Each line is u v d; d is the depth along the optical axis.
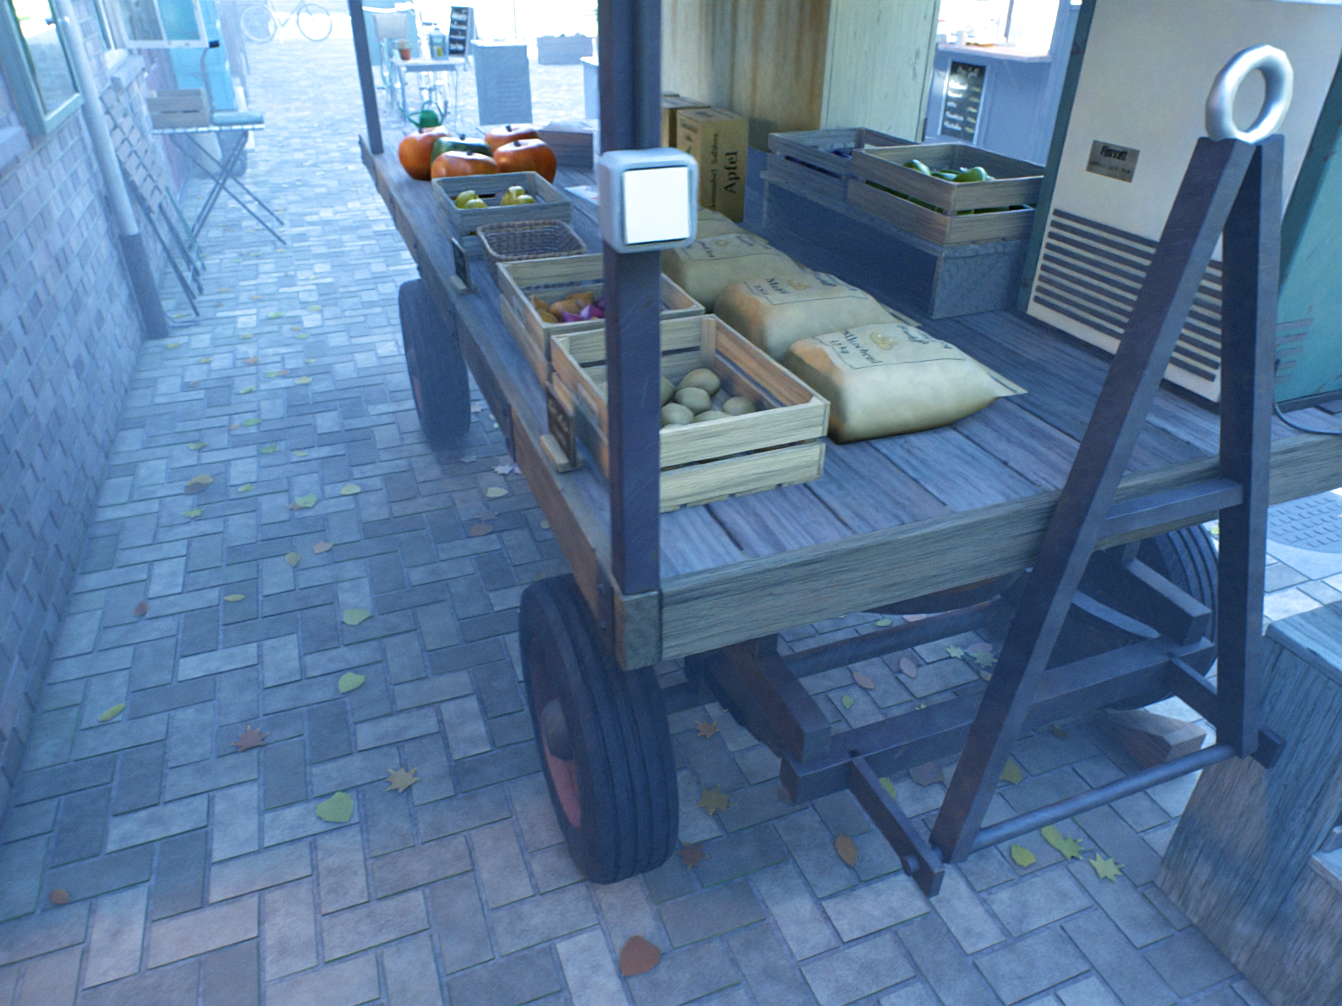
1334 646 1.448
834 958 1.707
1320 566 2.813
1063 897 1.822
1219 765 1.644
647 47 0.722
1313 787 1.479
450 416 3.222
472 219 2.026
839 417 1.261
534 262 1.685
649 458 0.917
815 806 2.012
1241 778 1.605
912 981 1.674
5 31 2.932
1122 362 1.091
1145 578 1.739
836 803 2.019
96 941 1.729
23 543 2.377
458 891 1.825
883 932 1.757
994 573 1.206
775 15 2.409
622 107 0.738
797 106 2.389
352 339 4.414
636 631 1.023
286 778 2.072
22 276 2.788
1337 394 1.429
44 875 1.856
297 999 1.636
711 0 2.739
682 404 1.341
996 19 9.770
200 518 3.018
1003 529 1.169
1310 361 1.362
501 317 1.756
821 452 1.194
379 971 1.685
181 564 2.789
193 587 2.690
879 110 2.343
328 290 5.044
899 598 1.161
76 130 3.859
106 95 4.558
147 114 5.935
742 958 1.709
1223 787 1.645
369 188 7.225
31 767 2.097
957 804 1.287
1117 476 1.114
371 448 3.447
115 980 1.667
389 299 4.931
